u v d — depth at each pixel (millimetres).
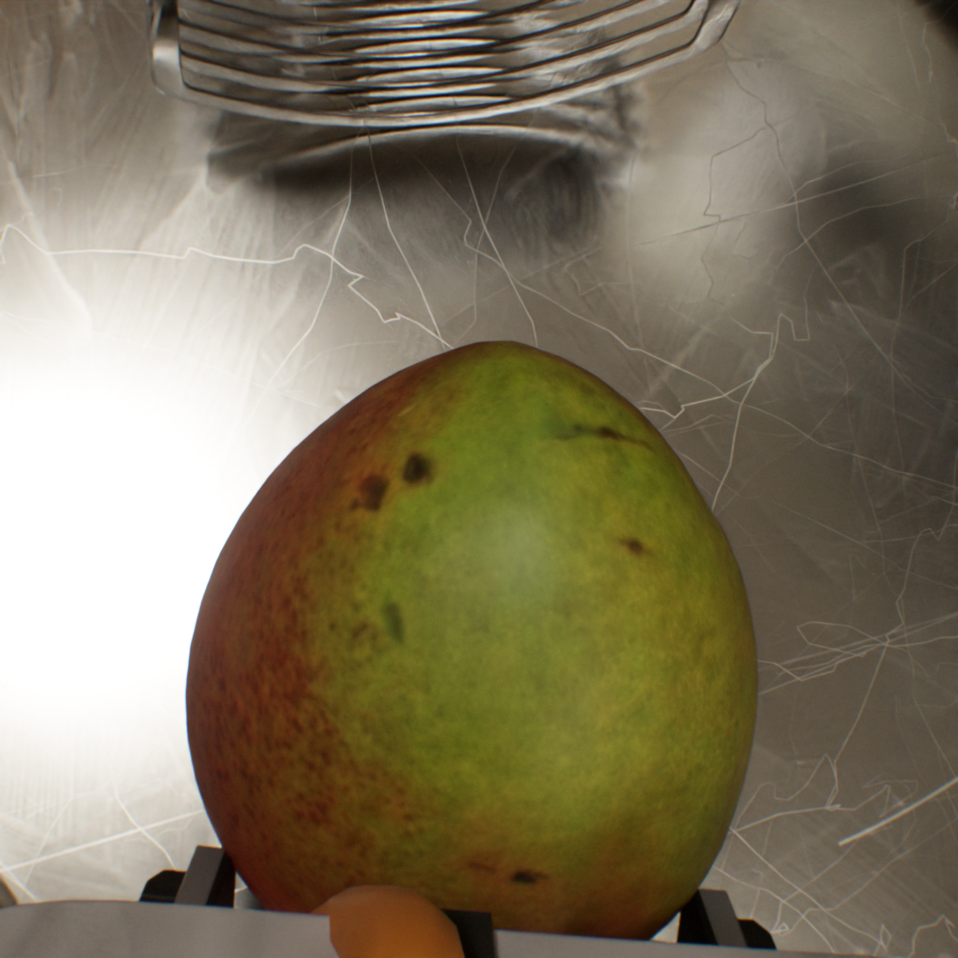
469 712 204
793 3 368
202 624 248
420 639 205
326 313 342
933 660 343
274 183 346
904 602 345
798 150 361
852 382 352
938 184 363
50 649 323
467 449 211
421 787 209
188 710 252
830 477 348
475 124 353
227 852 252
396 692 206
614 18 340
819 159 361
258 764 224
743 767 237
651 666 208
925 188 363
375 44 354
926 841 336
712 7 307
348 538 212
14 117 342
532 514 205
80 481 330
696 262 353
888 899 332
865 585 344
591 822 212
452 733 205
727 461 346
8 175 340
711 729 220
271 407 337
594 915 226
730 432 347
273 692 219
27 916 97
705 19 312
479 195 350
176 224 342
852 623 342
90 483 330
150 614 327
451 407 216
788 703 338
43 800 317
